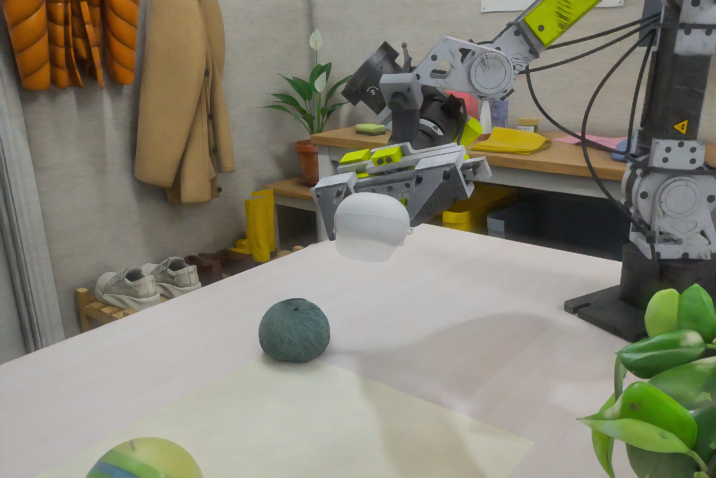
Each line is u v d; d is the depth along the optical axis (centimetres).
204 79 186.0
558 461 50.7
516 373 63.7
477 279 87.5
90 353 70.0
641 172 69.9
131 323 77.0
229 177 221.0
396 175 64.1
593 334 71.2
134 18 168.2
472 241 102.9
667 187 68.5
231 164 198.0
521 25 65.9
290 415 57.7
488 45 66.9
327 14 231.9
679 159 67.8
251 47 218.3
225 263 196.9
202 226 215.8
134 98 188.2
